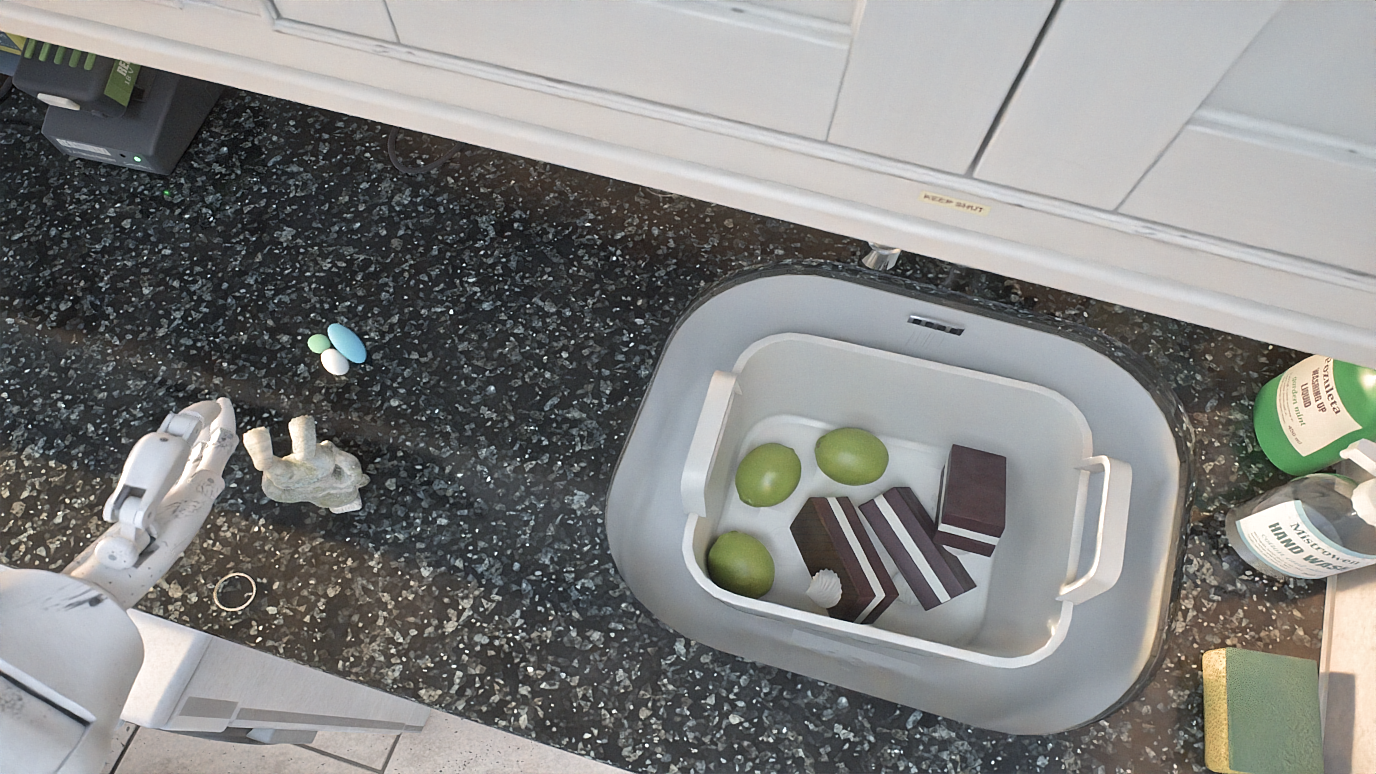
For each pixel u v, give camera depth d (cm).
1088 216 38.2
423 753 148.2
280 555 70.2
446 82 43.0
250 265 80.6
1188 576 69.4
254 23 43.1
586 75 39.6
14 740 34.0
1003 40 31.3
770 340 82.8
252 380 76.1
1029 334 83.2
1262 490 72.1
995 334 84.8
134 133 81.1
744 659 67.1
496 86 42.2
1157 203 36.4
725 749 64.6
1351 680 63.6
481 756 148.0
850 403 91.0
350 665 66.9
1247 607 68.4
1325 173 32.4
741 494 89.7
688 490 72.9
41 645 37.5
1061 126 34.1
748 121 39.3
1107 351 79.5
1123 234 38.7
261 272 80.3
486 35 39.1
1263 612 68.3
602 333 77.8
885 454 90.3
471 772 147.0
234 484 72.5
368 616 68.4
